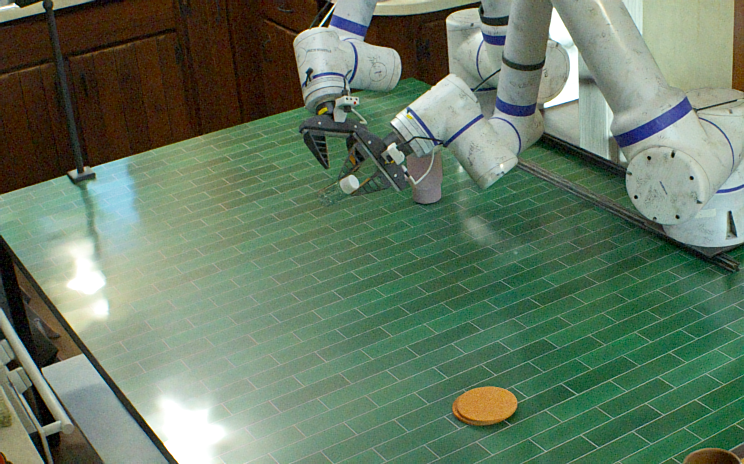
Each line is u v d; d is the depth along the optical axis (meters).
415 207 2.716
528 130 2.548
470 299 2.331
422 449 1.904
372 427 1.961
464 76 2.981
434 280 2.405
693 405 1.988
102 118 4.237
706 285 2.350
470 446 1.907
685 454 1.869
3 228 2.705
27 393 3.421
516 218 2.647
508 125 2.503
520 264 2.454
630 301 2.304
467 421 1.960
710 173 2.209
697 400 2.000
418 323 2.256
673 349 2.145
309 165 2.960
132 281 2.444
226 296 2.374
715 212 2.419
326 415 1.995
